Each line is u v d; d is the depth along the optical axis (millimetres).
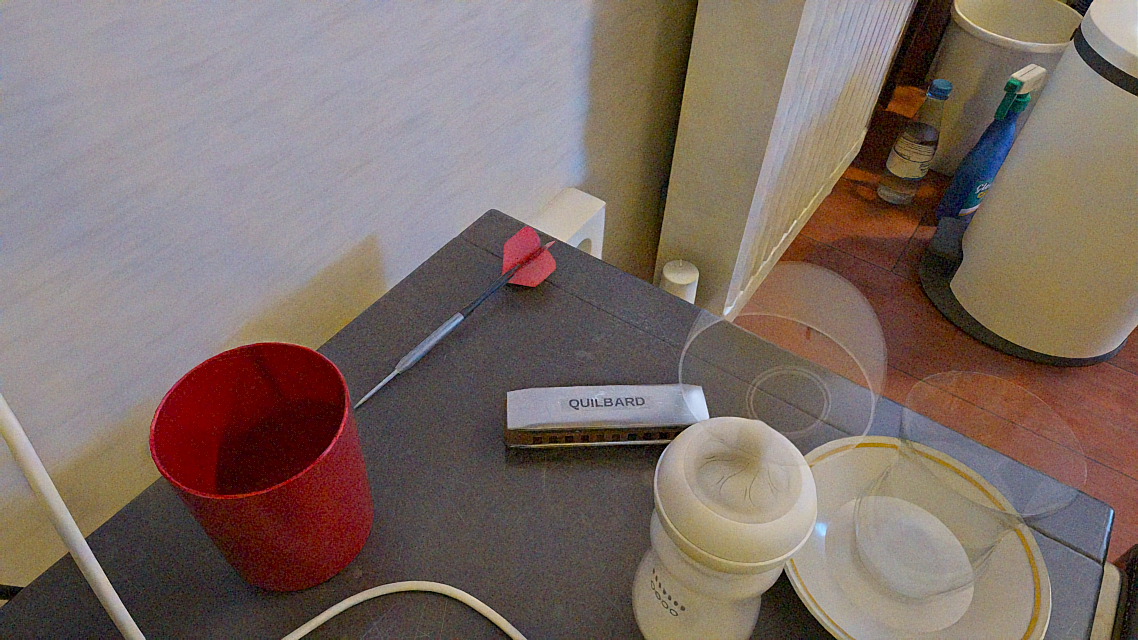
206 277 413
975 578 336
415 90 487
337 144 451
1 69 288
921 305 1166
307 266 475
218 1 348
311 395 333
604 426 368
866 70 976
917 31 1371
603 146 755
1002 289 1069
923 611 326
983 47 1219
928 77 1604
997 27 1352
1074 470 973
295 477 271
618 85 723
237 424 334
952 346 1111
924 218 1310
